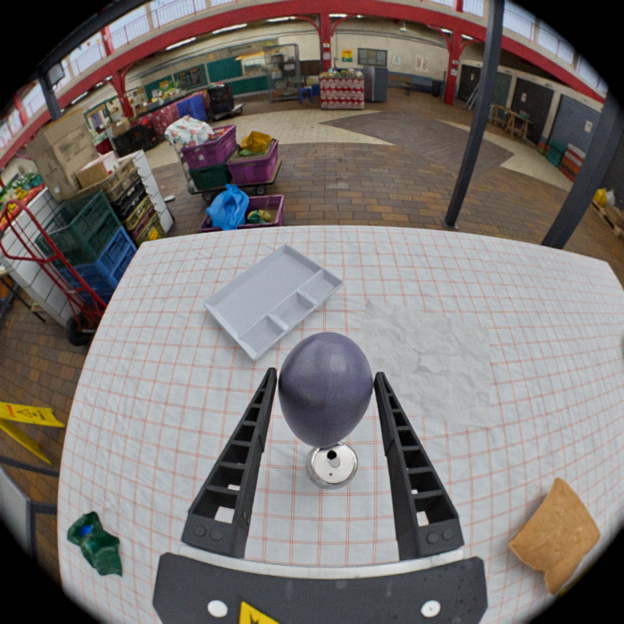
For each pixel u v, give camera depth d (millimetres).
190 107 4009
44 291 1240
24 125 4402
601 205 2502
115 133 3565
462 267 571
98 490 304
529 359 423
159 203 1944
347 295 536
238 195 1844
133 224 1573
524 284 536
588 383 363
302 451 372
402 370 437
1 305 1786
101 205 1339
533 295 515
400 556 67
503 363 426
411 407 400
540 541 185
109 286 1566
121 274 1620
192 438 383
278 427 395
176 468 351
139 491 318
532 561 173
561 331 450
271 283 554
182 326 513
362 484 336
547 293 517
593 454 269
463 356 443
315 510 317
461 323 483
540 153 4139
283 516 312
